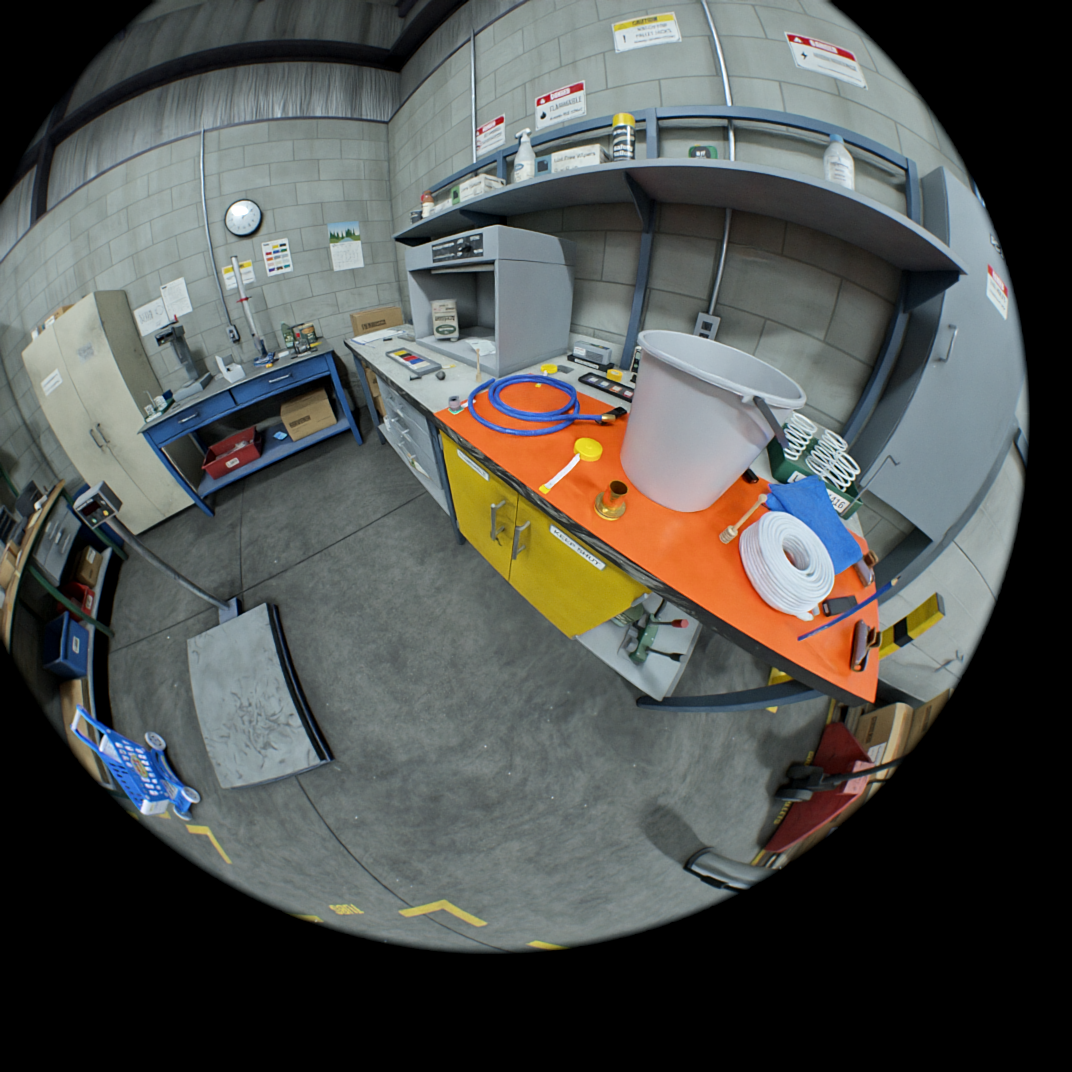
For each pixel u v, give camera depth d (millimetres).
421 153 1155
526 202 731
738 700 174
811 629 100
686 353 393
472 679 645
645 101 336
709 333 575
